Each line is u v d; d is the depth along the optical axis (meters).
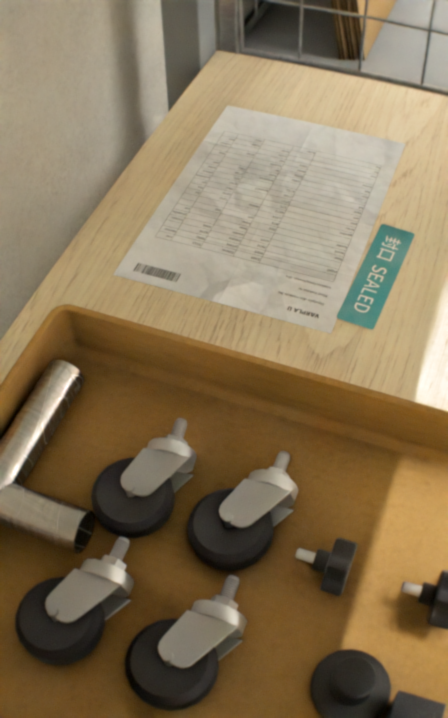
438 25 0.995
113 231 0.644
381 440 0.511
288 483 0.464
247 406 0.531
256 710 0.409
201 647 0.405
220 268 0.616
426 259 0.621
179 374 0.541
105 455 0.509
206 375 0.532
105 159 0.852
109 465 0.481
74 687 0.417
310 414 0.521
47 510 0.454
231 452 0.509
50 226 0.782
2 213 0.692
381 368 0.555
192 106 0.751
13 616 0.442
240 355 0.506
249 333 0.576
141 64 0.864
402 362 0.558
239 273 0.612
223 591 0.433
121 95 0.842
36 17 0.645
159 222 0.649
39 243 0.771
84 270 0.617
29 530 0.456
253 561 0.449
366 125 0.730
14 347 0.571
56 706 0.410
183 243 0.633
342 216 0.651
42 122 0.709
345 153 0.703
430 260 0.620
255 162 0.696
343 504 0.485
